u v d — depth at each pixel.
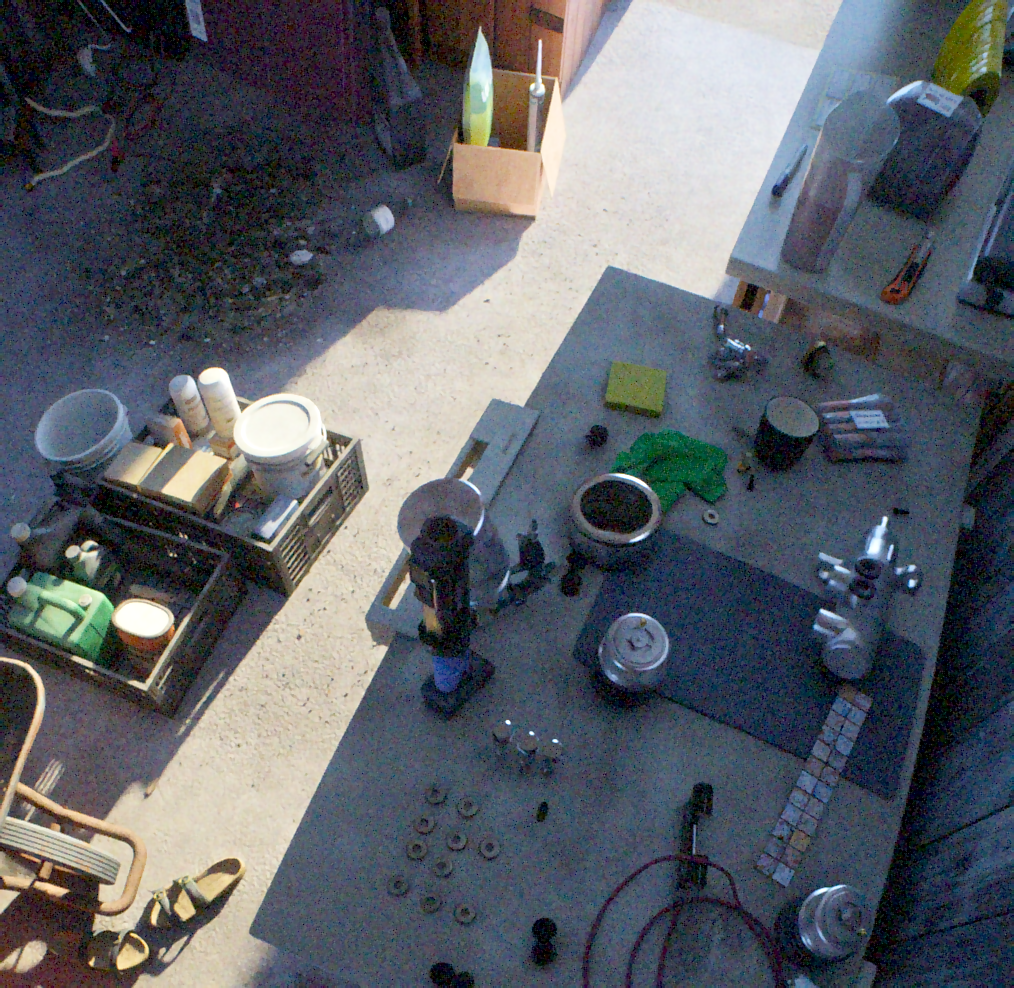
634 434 1.089
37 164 2.349
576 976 0.926
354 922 0.939
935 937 0.917
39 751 1.896
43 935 1.798
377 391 2.131
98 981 1.776
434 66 2.487
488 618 0.991
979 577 1.129
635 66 2.485
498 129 2.318
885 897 1.125
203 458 1.792
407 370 2.149
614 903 0.943
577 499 0.986
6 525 2.051
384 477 2.059
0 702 1.457
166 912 1.753
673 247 2.290
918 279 1.117
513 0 2.258
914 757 0.983
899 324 1.117
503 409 1.086
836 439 1.047
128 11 2.424
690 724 0.990
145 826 1.853
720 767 0.978
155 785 1.873
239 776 1.878
